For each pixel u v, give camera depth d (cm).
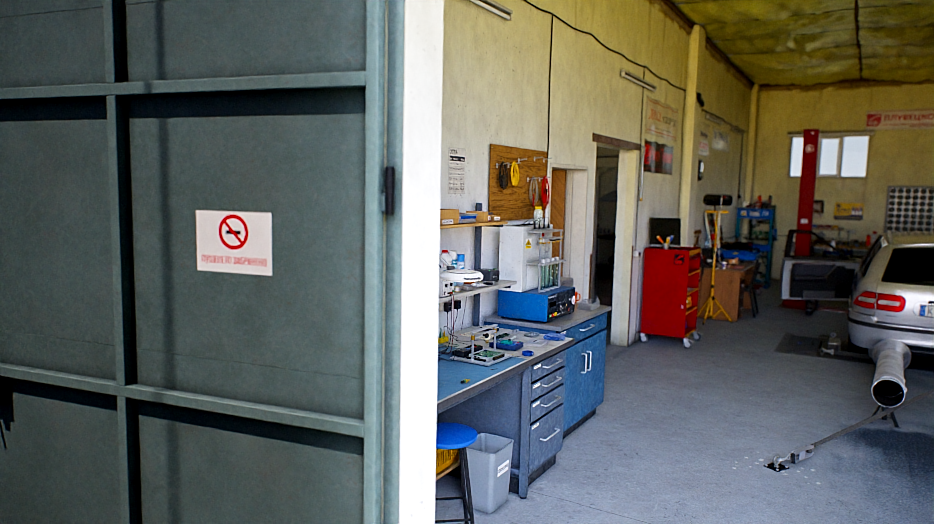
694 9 861.3
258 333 221.0
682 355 762.0
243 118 215.1
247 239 218.9
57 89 237.0
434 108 210.7
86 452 254.5
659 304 805.3
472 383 331.6
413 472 215.8
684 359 743.7
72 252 247.4
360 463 211.7
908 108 1317.0
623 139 732.0
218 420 230.4
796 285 992.6
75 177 243.4
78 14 235.6
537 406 405.1
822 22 910.1
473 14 447.2
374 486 205.9
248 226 218.3
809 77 1314.7
